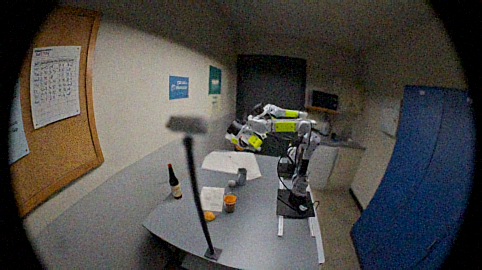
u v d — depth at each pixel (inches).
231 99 88.24
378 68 39.90
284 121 22.05
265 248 17.73
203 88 50.43
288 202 27.04
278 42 73.52
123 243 15.53
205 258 15.21
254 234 20.77
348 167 69.04
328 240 42.16
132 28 12.98
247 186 34.91
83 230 7.14
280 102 94.73
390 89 34.07
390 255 11.73
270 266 14.24
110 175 16.19
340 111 79.10
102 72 11.22
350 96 63.61
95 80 10.36
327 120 84.13
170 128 8.93
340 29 40.72
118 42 11.73
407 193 15.45
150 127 27.41
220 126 75.38
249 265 14.61
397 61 23.21
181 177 43.00
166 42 24.25
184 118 8.76
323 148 69.31
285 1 33.11
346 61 64.03
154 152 29.65
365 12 18.22
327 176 74.09
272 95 94.35
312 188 79.37
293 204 26.10
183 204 26.49
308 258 14.51
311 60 72.59
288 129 21.22
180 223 21.32
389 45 24.30
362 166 62.48
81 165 9.46
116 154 17.89
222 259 15.46
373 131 53.22
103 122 14.15
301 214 23.37
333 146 67.60
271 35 72.45
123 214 18.02
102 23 6.32
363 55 51.06
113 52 11.75
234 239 19.58
